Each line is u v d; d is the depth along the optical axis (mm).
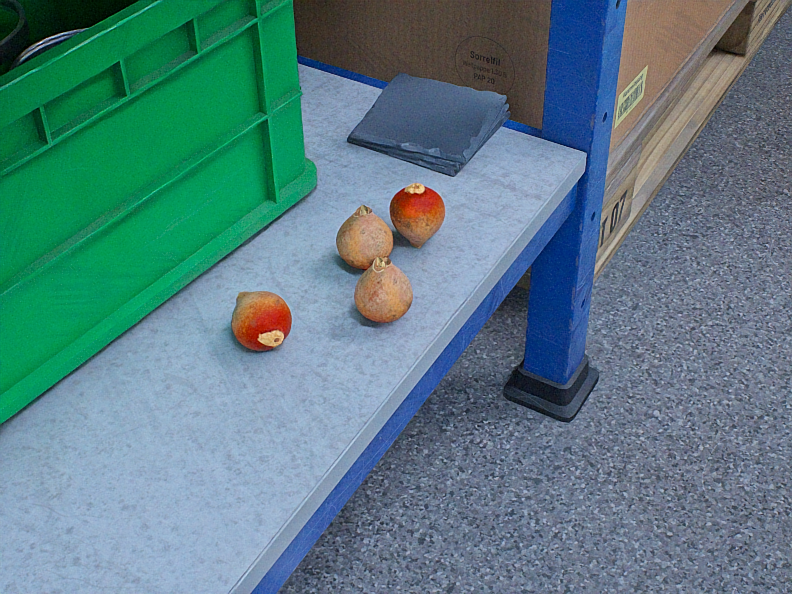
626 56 1168
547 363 1143
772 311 1268
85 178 735
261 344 792
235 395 780
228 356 807
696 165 1458
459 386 1196
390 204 865
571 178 956
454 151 949
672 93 1325
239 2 782
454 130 970
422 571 1037
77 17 1005
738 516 1074
